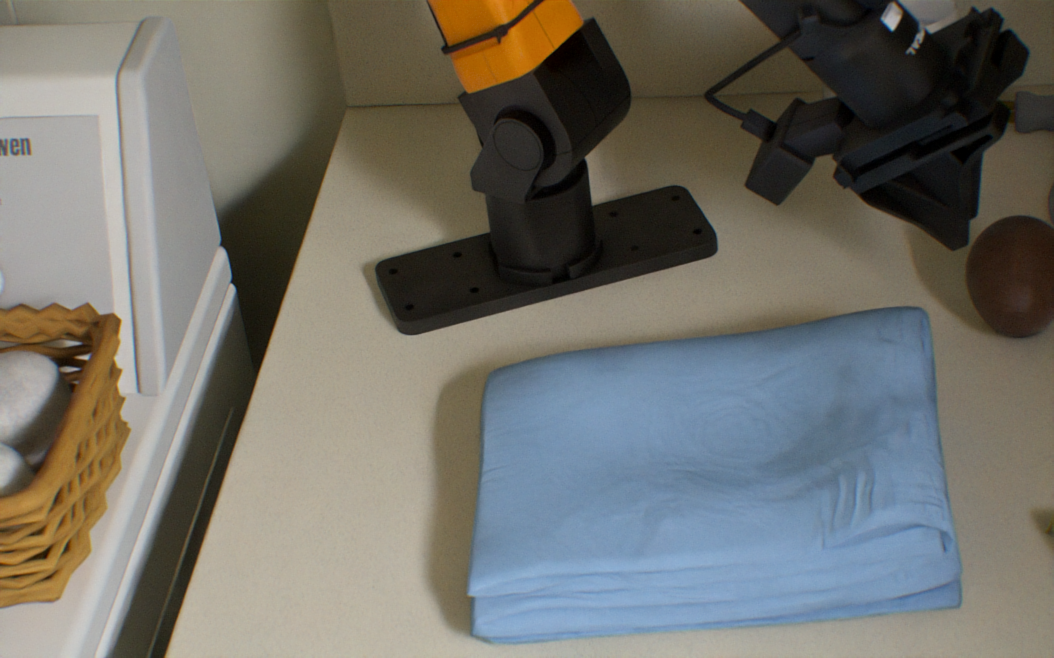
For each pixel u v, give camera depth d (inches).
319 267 61.14
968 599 49.47
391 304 58.87
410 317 58.37
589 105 56.16
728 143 63.65
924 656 48.34
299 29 66.37
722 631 49.48
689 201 61.00
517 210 57.87
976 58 51.40
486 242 59.90
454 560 52.01
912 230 59.74
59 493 51.58
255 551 52.91
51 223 57.34
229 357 62.51
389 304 59.02
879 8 50.57
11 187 57.32
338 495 54.10
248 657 50.33
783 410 52.30
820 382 52.25
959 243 54.81
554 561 49.51
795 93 65.23
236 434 62.78
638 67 65.24
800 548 48.98
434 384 56.90
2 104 57.04
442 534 52.71
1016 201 60.25
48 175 57.14
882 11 50.62
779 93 65.31
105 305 57.51
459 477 54.15
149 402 57.49
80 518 52.64
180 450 58.35
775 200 55.29
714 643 49.23
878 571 48.57
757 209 61.14
